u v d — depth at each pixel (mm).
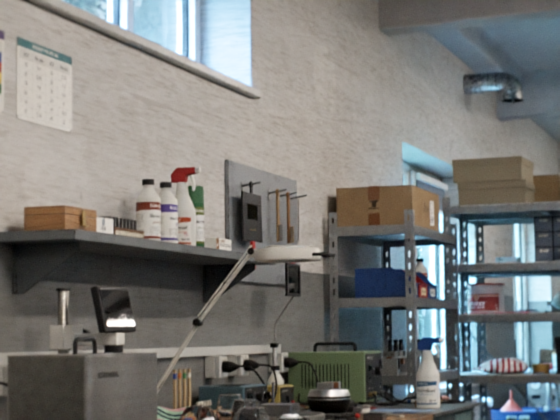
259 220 5067
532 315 6628
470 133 8960
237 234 4964
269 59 5400
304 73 5800
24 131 3605
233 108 5018
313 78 5912
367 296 5918
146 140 4309
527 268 6651
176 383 4197
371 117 6748
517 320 6650
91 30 3986
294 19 5704
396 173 7156
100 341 3429
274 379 5049
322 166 5984
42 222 3450
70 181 3832
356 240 6297
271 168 5374
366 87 6685
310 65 5880
